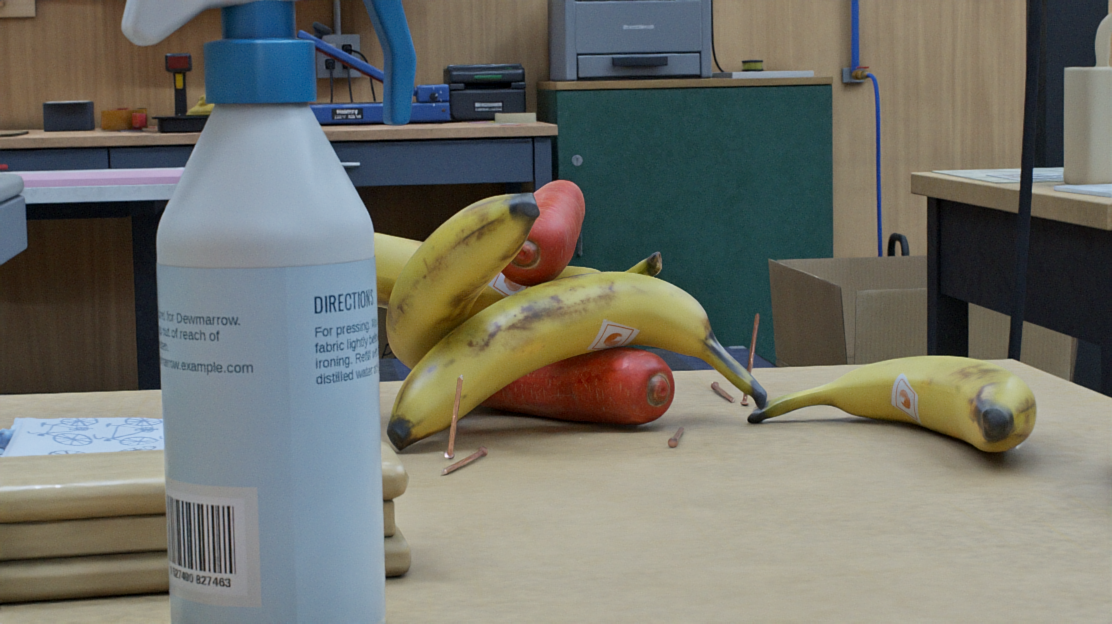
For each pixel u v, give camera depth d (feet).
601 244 18.890
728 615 2.424
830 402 3.714
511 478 3.266
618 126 18.800
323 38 19.784
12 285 19.867
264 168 2.133
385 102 2.242
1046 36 13.792
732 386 4.160
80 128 18.795
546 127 17.572
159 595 2.572
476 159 17.587
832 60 20.511
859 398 3.683
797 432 3.623
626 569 2.657
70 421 3.470
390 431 3.496
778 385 4.161
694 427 3.695
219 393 2.130
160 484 2.562
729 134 18.917
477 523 2.945
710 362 3.700
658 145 18.857
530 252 3.661
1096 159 7.474
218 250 2.115
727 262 19.032
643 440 3.576
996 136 20.766
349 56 18.691
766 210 19.024
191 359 2.141
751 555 2.719
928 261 8.739
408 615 2.453
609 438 3.602
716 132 18.902
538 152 17.635
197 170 2.157
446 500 3.108
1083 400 3.901
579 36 18.797
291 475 2.137
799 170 19.020
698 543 2.794
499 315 3.596
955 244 8.430
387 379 12.796
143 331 12.924
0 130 19.713
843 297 14.678
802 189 19.041
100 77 19.764
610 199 18.858
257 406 2.125
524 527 2.913
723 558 2.706
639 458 3.412
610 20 18.813
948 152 20.729
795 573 2.618
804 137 18.995
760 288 19.090
